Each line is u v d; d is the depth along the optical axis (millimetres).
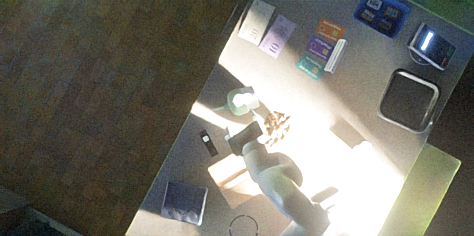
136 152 3320
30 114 3332
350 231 2250
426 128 2333
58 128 3329
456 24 2312
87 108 3326
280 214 2343
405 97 2331
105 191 3323
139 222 2354
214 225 2348
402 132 2335
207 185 2349
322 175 2341
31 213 3288
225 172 2294
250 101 2239
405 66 2335
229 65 2348
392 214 2581
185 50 3316
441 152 2577
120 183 3321
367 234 2324
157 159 3318
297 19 2343
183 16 3316
